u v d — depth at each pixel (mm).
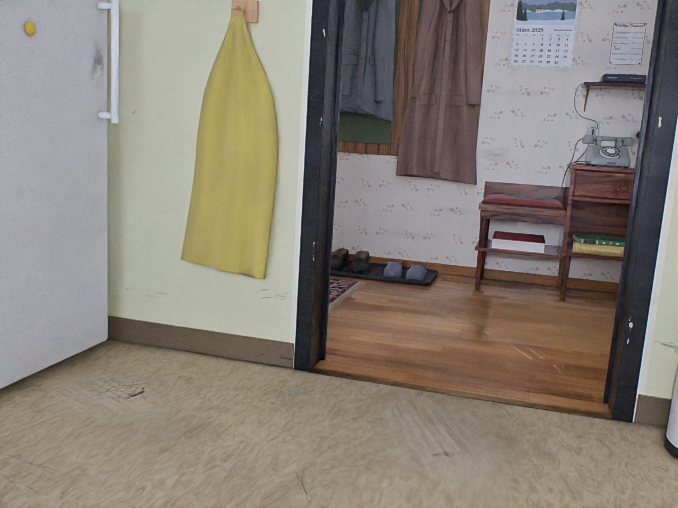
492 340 2430
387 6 3331
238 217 1903
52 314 1786
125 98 2036
